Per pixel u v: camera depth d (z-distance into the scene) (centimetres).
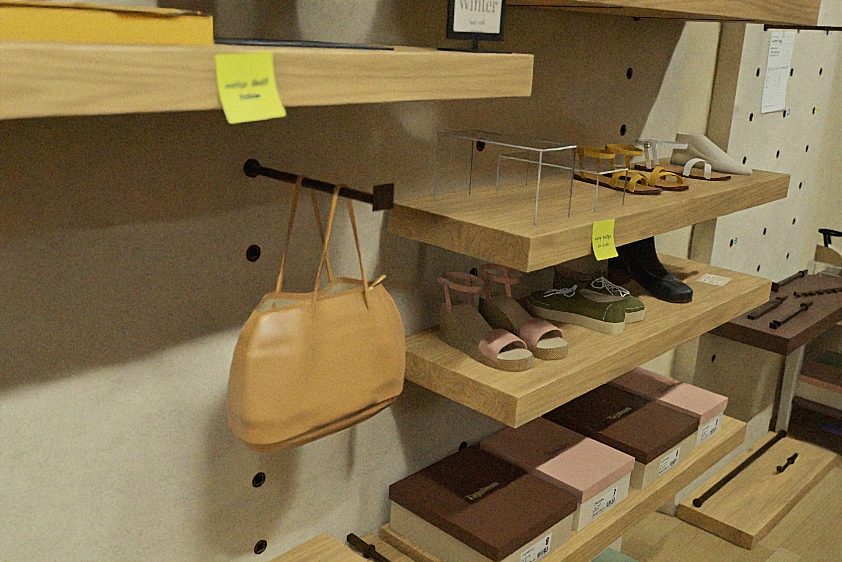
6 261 113.7
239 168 137.7
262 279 146.7
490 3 129.1
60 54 77.2
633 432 212.8
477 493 181.1
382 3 151.9
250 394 122.4
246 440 124.9
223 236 138.6
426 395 189.1
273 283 148.8
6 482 121.1
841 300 319.7
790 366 378.7
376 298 134.3
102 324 126.3
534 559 174.9
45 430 123.6
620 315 182.3
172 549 146.3
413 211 159.5
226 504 153.0
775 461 352.2
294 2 137.9
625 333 184.7
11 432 119.9
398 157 164.3
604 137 218.6
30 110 76.5
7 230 112.8
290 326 122.9
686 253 291.0
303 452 164.5
